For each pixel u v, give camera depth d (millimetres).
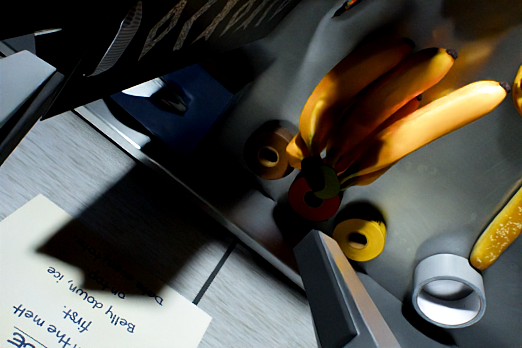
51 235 442
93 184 521
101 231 484
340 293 89
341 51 521
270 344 509
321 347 84
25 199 459
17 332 367
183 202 584
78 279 427
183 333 451
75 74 228
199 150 635
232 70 551
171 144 578
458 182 548
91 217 489
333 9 502
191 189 571
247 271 565
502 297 602
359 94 510
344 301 87
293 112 578
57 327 387
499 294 602
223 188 607
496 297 605
